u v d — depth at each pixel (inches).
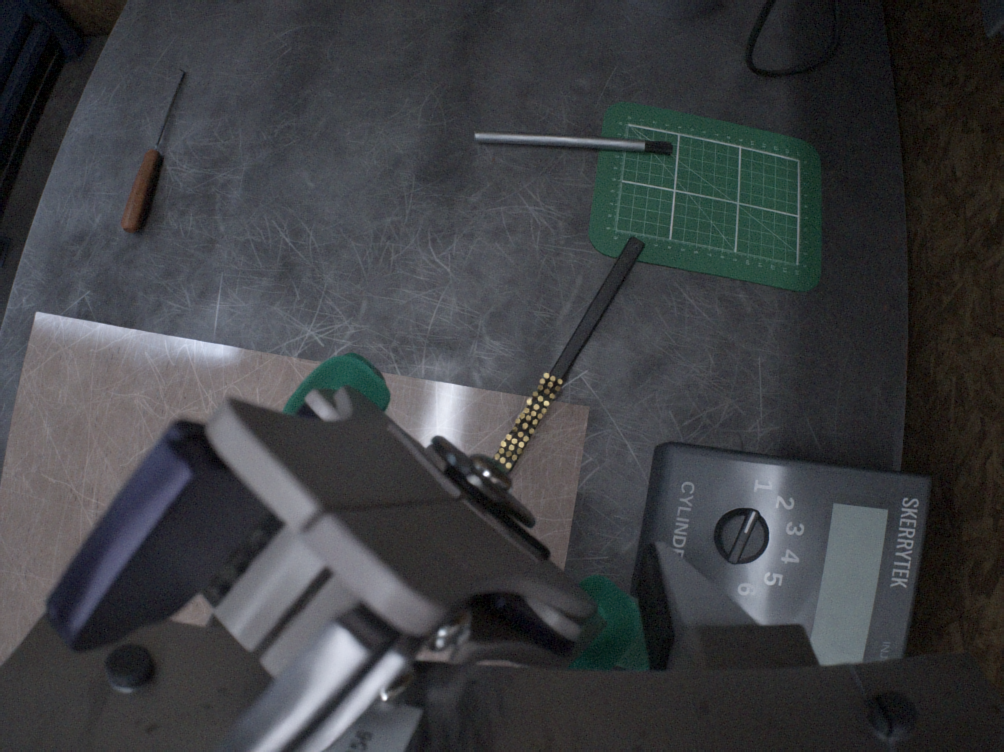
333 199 19.19
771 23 20.53
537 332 18.44
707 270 18.65
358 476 2.16
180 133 19.72
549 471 17.61
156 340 18.28
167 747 2.17
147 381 18.05
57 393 17.98
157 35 20.58
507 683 2.72
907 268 18.85
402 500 2.41
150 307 18.61
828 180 19.37
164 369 18.12
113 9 56.75
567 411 17.90
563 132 19.59
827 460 17.76
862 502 14.58
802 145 19.46
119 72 20.31
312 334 18.44
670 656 3.92
